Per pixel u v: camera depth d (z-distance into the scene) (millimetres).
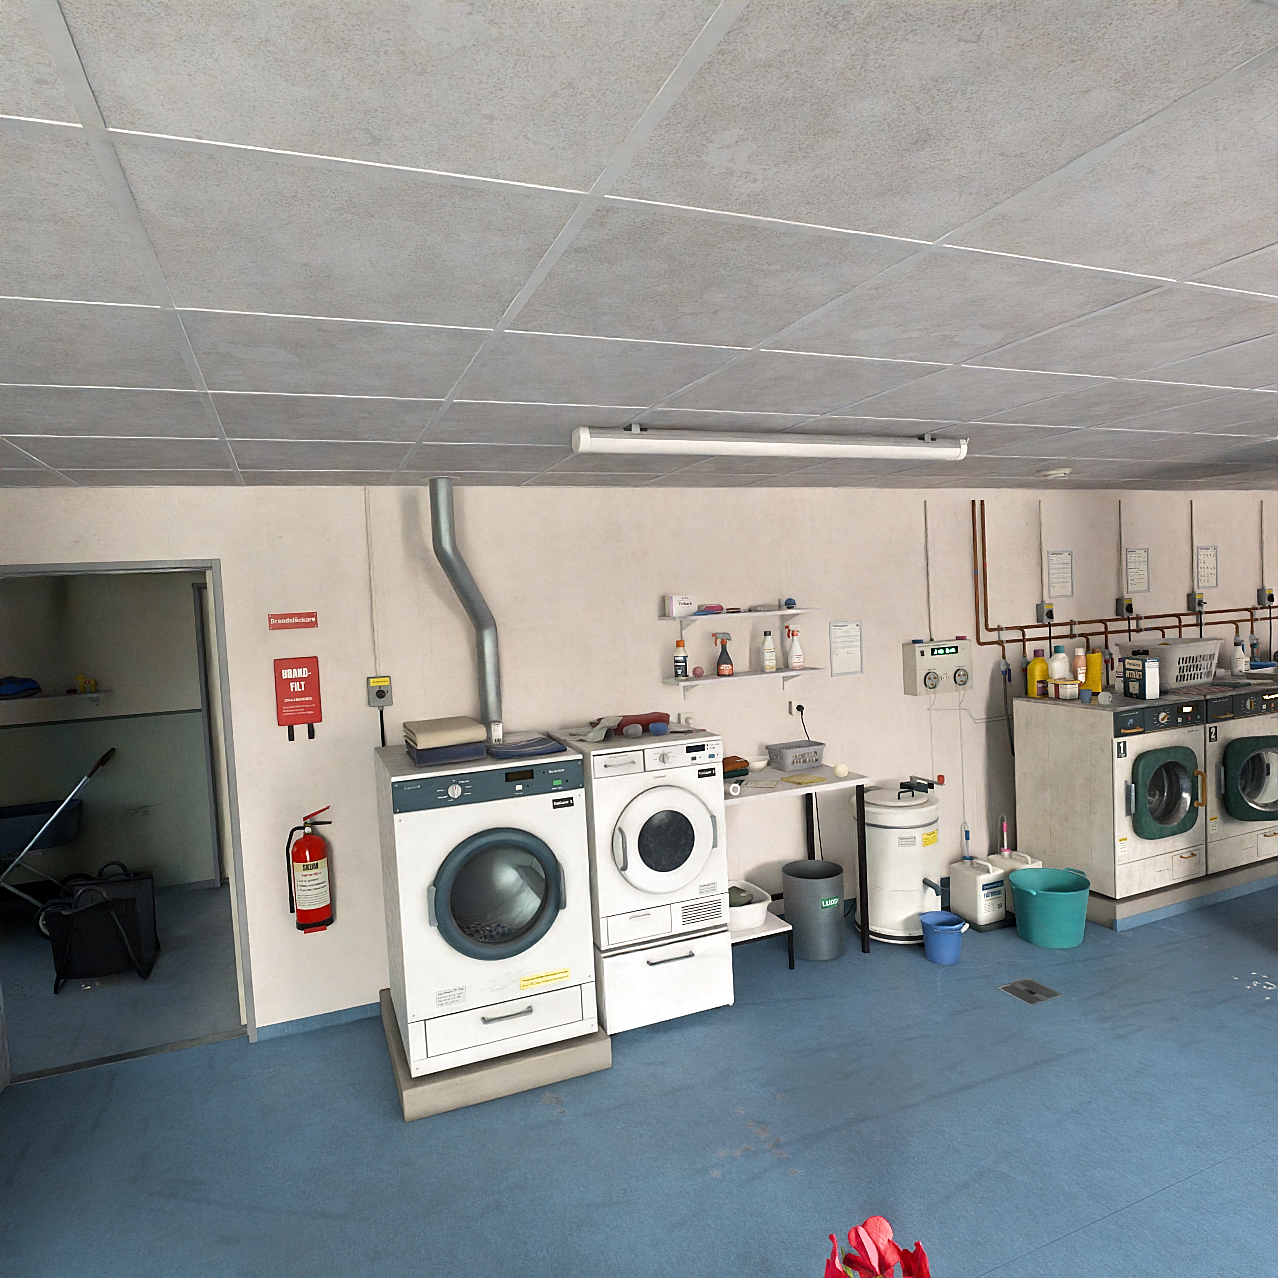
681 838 3533
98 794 5480
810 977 3982
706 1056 3342
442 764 3183
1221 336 2008
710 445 2794
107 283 1366
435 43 827
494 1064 3141
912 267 1484
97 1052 3587
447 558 3617
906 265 1467
